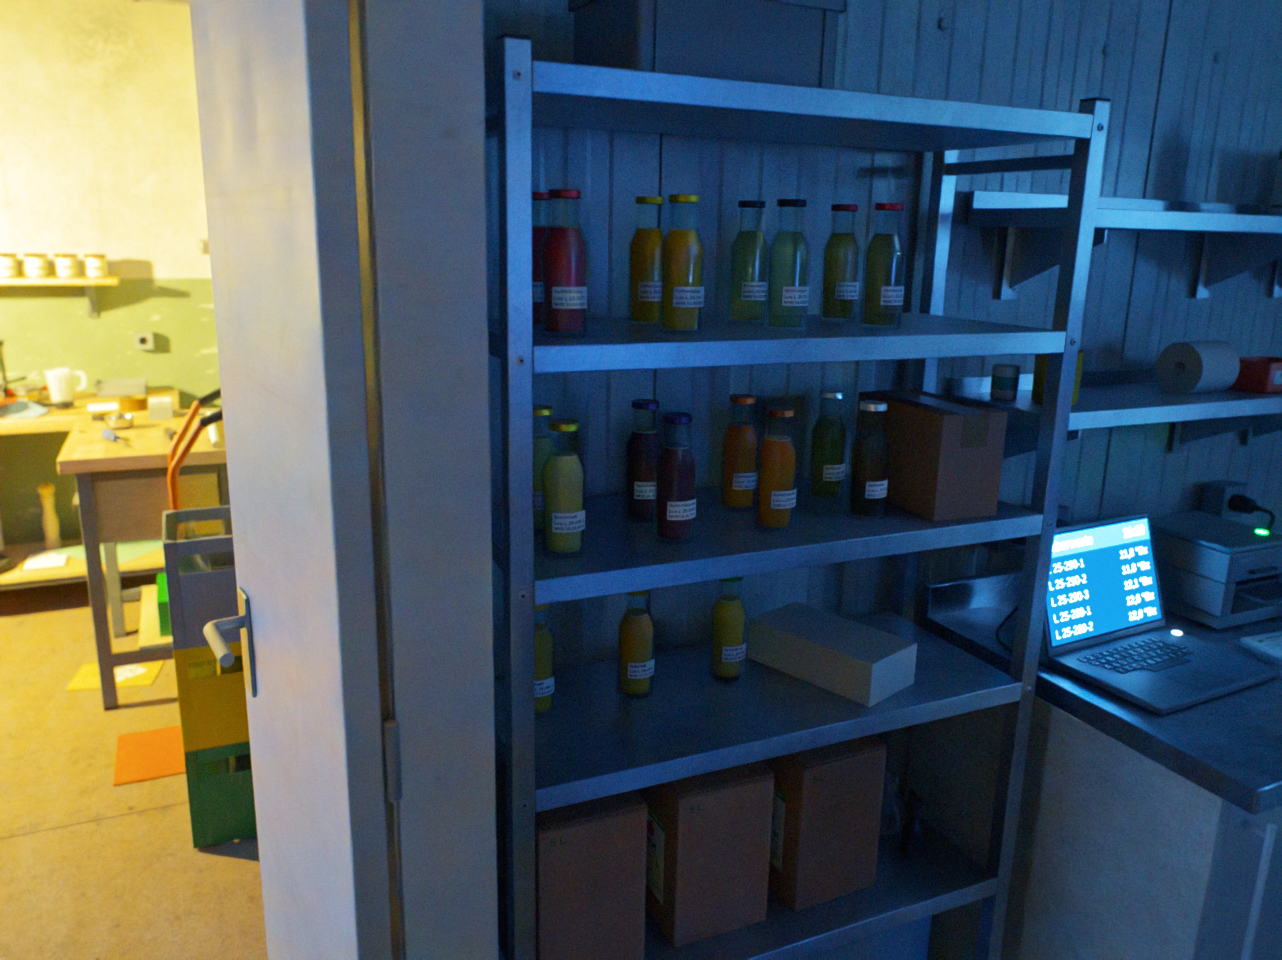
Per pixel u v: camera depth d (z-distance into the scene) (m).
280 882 1.451
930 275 1.711
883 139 1.477
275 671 1.303
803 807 1.538
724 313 1.610
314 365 0.966
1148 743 1.485
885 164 1.674
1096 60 1.816
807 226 1.638
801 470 1.749
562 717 1.443
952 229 1.767
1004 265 1.815
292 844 1.341
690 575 1.278
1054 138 1.402
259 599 1.338
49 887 2.455
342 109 0.899
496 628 1.568
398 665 1.045
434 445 1.006
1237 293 2.124
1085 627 1.749
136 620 4.097
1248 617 1.903
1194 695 1.569
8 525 4.411
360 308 0.948
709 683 1.563
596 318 1.477
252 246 1.132
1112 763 1.548
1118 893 1.558
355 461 0.977
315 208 0.906
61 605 4.235
